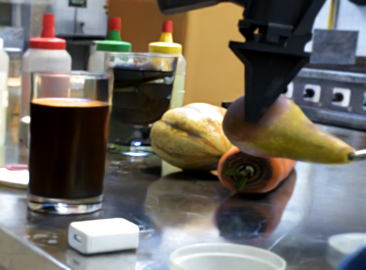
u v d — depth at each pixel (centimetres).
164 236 55.9
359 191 76.1
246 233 57.9
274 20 60.8
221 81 129.6
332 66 316.0
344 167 89.6
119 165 83.2
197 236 56.4
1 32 418.1
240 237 56.7
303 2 60.8
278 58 59.3
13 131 104.3
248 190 69.9
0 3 458.8
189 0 62.1
